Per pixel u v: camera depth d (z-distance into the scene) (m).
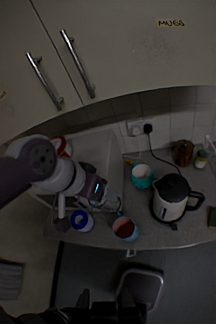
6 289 0.464
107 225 0.596
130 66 0.215
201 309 0.421
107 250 1.265
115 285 0.962
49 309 0.198
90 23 0.139
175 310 0.551
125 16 0.122
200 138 0.670
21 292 0.619
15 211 0.929
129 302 0.117
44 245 1.150
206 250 0.863
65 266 1.241
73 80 0.251
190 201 0.520
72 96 0.286
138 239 0.503
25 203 1.061
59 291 1.007
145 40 0.161
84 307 0.107
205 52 0.140
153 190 0.634
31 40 0.156
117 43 0.175
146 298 0.643
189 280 0.737
